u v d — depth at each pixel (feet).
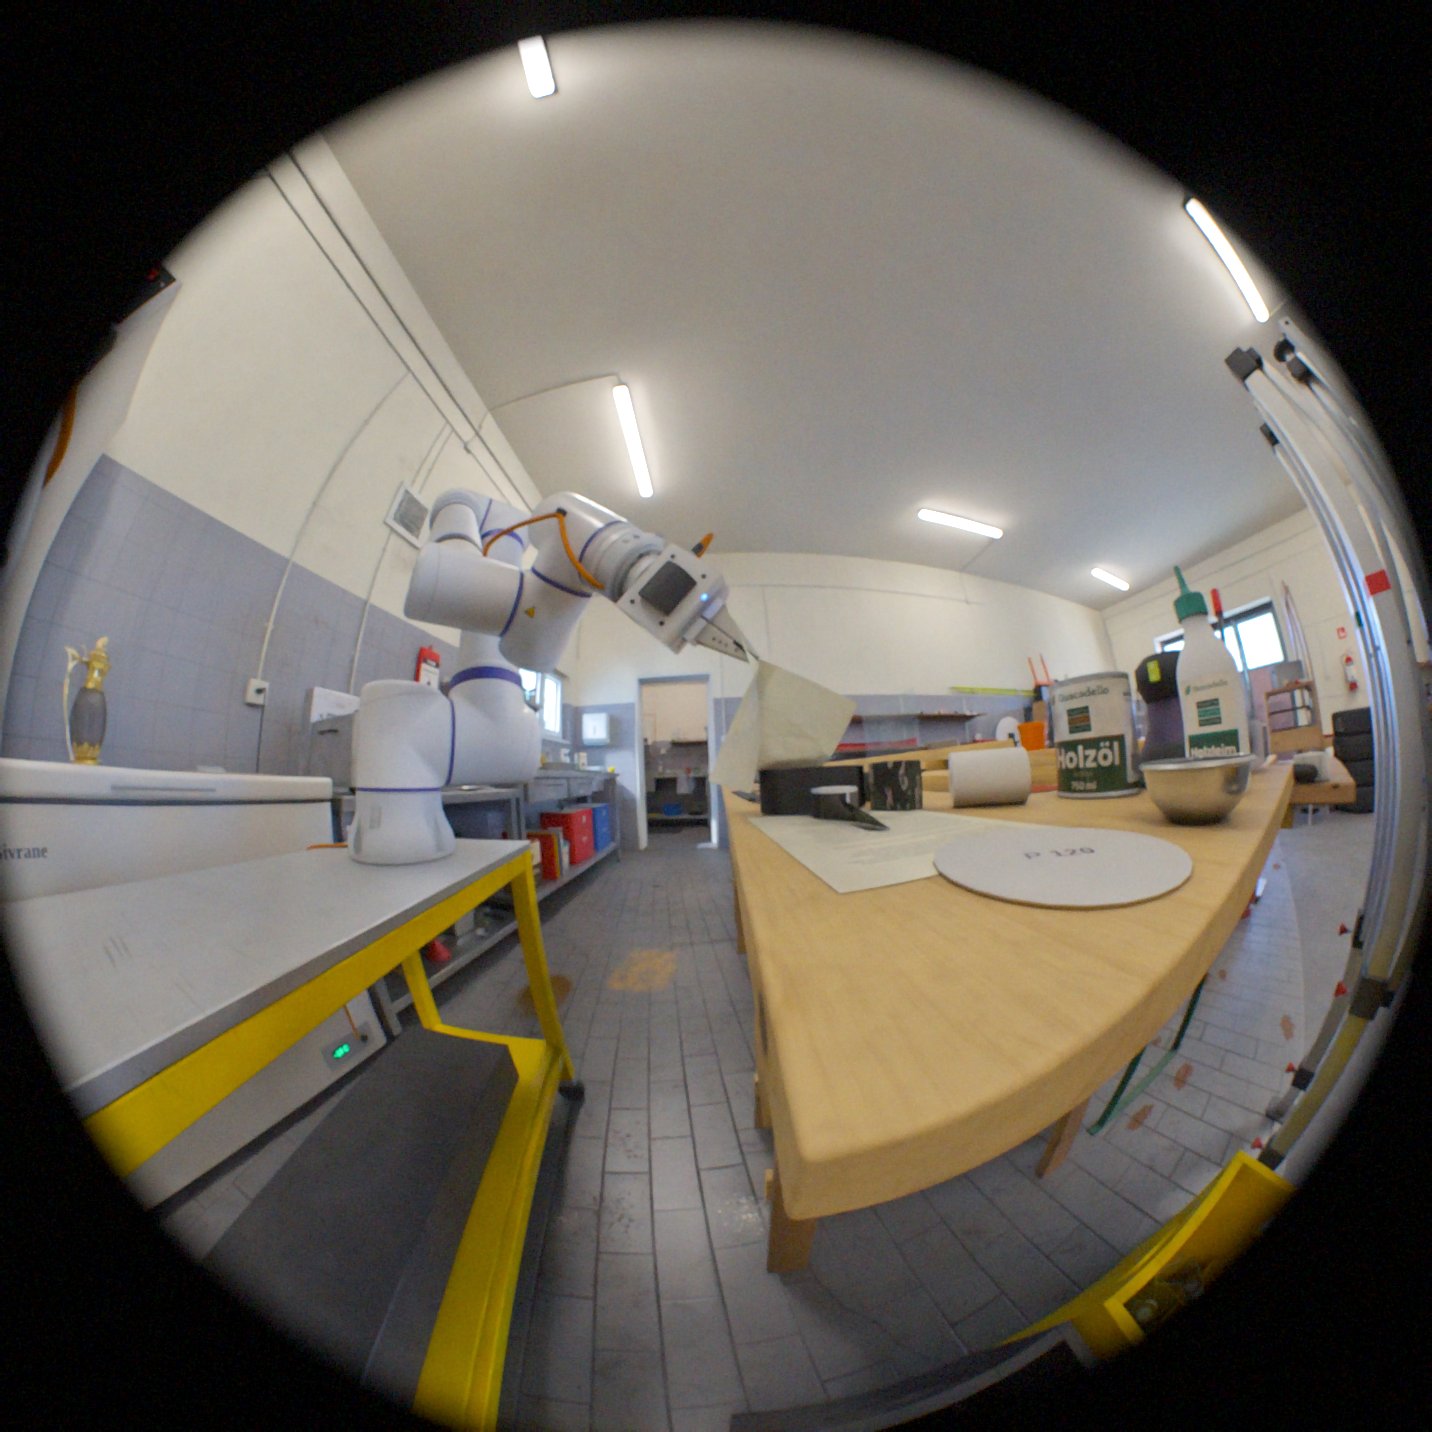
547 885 6.047
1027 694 12.535
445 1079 0.967
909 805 1.009
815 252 1.762
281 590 1.880
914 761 1.029
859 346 3.969
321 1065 0.794
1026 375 2.946
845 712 1.125
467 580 1.009
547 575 1.241
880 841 0.632
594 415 6.150
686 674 13.163
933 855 0.476
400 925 0.708
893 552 12.743
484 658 1.826
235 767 1.478
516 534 2.196
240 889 0.395
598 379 5.019
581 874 9.132
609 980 3.879
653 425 6.806
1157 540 5.361
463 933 3.803
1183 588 0.285
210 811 0.632
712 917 6.180
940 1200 0.560
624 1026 2.926
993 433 5.300
